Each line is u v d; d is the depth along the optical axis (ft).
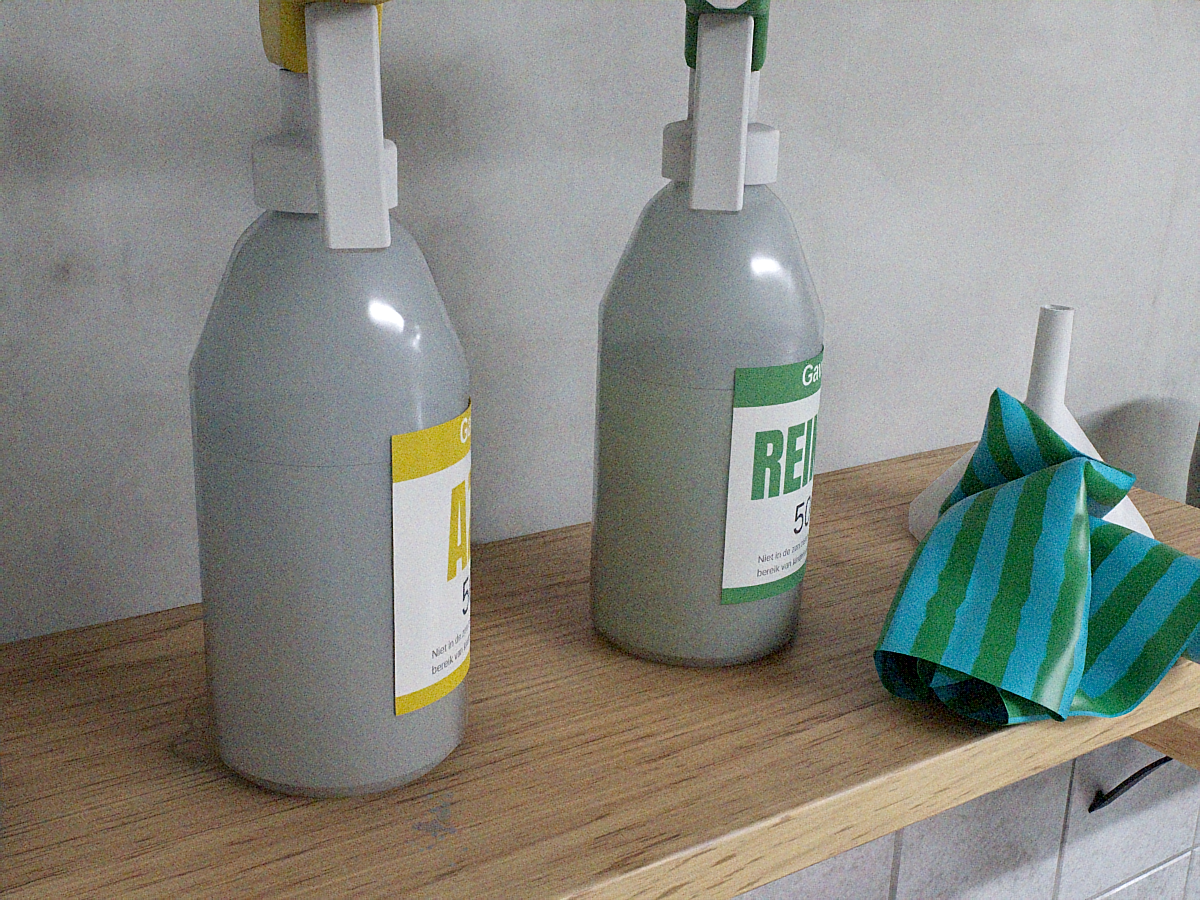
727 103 1.350
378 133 1.091
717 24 1.341
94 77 1.457
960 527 1.525
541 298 1.843
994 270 2.334
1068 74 2.306
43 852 1.180
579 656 1.566
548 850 1.206
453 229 1.742
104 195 1.495
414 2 1.633
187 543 1.656
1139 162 2.474
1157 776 3.063
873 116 2.087
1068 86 2.314
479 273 1.780
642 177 1.882
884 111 2.097
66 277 1.496
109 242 1.511
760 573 1.517
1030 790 2.793
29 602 1.568
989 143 2.244
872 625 1.670
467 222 1.751
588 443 1.952
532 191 1.791
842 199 2.098
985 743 1.421
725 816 1.266
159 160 1.518
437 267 1.744
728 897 1.260
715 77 1.348
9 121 1.423
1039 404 1.898
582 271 1.868
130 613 1.639
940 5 2.103
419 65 1.658
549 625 1.641
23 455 1.521
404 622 1.233
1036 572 1.453
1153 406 2.701
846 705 1.476
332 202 1.080
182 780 1.294
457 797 1.282
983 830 2.737
